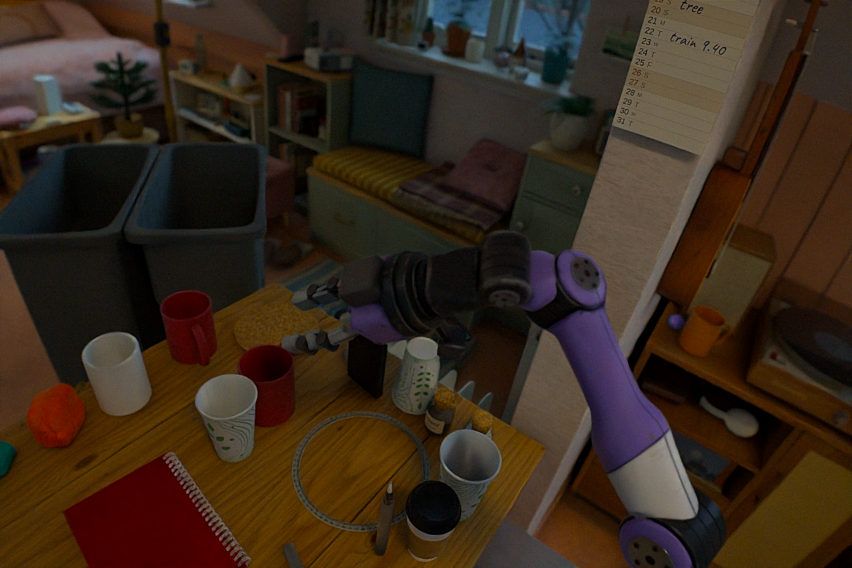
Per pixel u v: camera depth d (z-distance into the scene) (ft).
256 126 9.056
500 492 2.282
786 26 3.153
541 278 1.122
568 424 2.440
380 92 7.705
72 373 3.551
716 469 4.231
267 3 7.922
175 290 3.362
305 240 8.692
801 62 2.045
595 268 1.161
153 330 3.994
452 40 7.391
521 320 7.142
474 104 7.413
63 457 2.078
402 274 1.198
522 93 6.834
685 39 1.473
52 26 10.734
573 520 4.921
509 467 2.404
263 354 2.450
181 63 9.968
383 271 1.227
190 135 10.665
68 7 11.568
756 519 3.811
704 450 4.235
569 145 5.953
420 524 1.761
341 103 7.930
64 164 3.921
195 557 1.801
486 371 6.566
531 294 1.129
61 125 8.115
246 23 8.799
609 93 6.181
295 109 8.506
